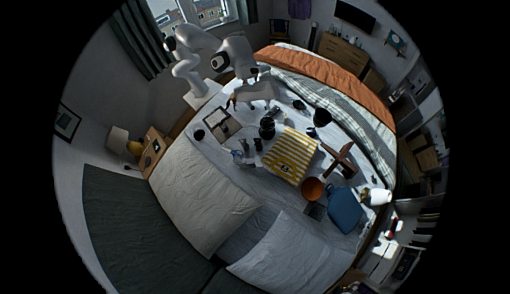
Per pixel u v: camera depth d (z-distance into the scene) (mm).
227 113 710
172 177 491
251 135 657
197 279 262
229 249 479
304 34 1341
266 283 303
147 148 780
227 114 707
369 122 534
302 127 638
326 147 520
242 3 601
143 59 458
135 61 435
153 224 381
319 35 1162
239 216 449
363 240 362
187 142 591
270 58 790
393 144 439
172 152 559
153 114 1075
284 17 1139
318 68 712
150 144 787
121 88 506
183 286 182
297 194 534
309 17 861
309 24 1040
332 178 532
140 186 525
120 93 525
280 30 1353
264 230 497
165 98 1106
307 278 273
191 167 503
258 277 324
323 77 671
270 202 538
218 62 315
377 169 458
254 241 484
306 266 304
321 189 484
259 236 490
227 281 335
